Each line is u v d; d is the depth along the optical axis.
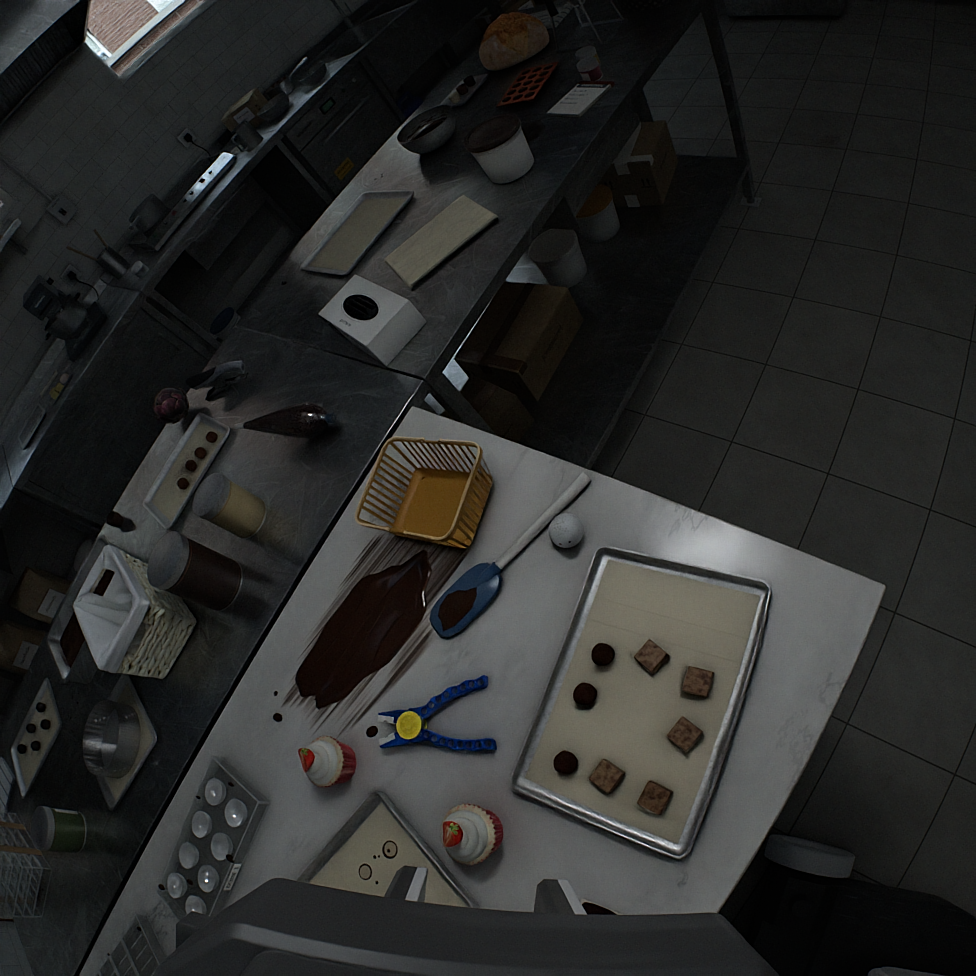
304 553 0.927
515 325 1.719
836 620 0.517
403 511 0.855
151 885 0.767
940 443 1.277
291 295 1.371
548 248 1.832
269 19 2.583
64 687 1.140
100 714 0.977
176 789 0.849
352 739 0.726
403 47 2.583
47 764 1.055
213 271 2.992
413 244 1.186
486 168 1.126
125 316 2.142
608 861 0.517
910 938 0.734
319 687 0.788
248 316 1.443
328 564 0.889
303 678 0.809
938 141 1.636
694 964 0.072
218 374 1.261
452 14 2.694
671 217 1.840
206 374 1.264
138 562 1.053
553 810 0.569
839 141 1.874
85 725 0.952
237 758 0.803
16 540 2.600
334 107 2.472
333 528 0.920
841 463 1.405
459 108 1.463
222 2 2.355
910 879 0.893
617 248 1.892
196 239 2.227
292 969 0.067
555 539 0.683
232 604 0.960
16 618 2.694
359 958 0.072
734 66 2.406
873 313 1.527
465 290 1.036
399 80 2.654
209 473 1.185
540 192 1.076
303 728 0.771
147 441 2.435
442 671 0.712
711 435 1.639
